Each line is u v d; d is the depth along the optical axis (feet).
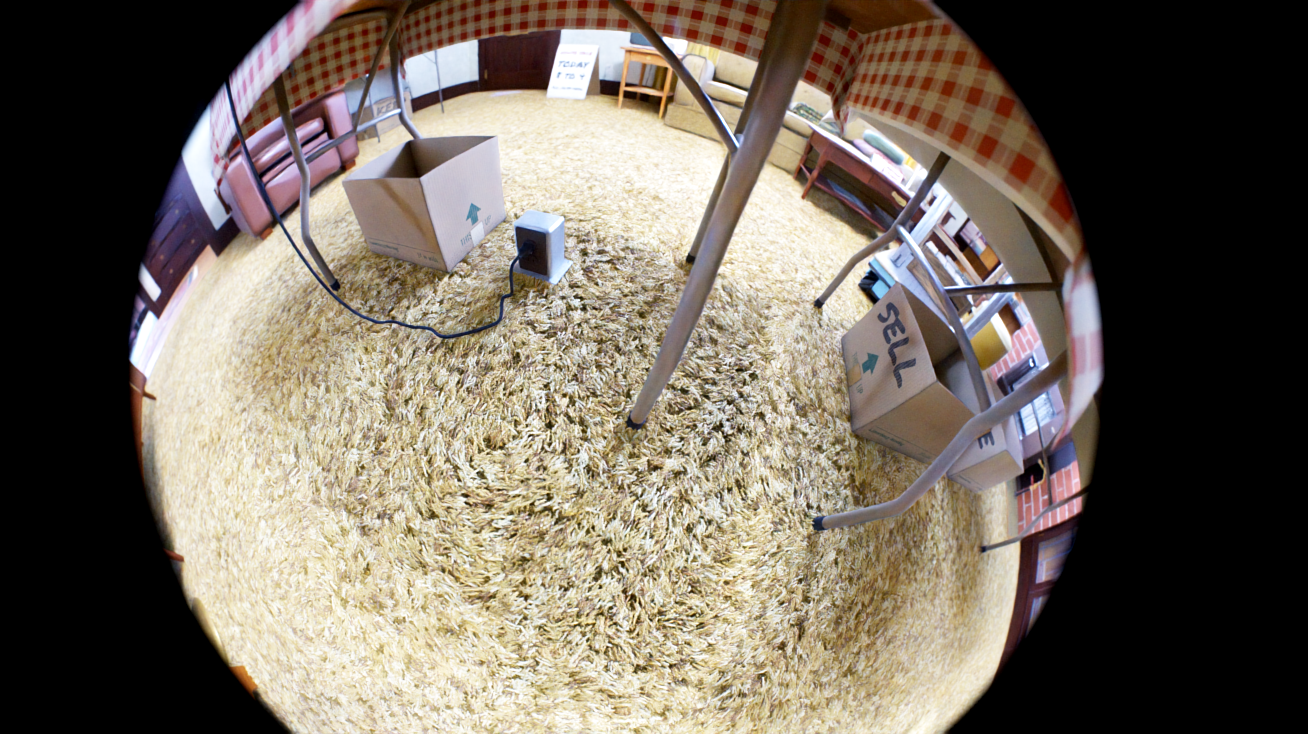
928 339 1.728
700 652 1.036
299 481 1.085
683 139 4.682
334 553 0.942
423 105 5.972
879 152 3.490
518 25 1.069
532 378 1.699
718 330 2.112
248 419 1.085
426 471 1.357
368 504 1.166
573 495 1.417
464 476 1.378
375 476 1.248
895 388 1.424
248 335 1.405
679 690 0.899
